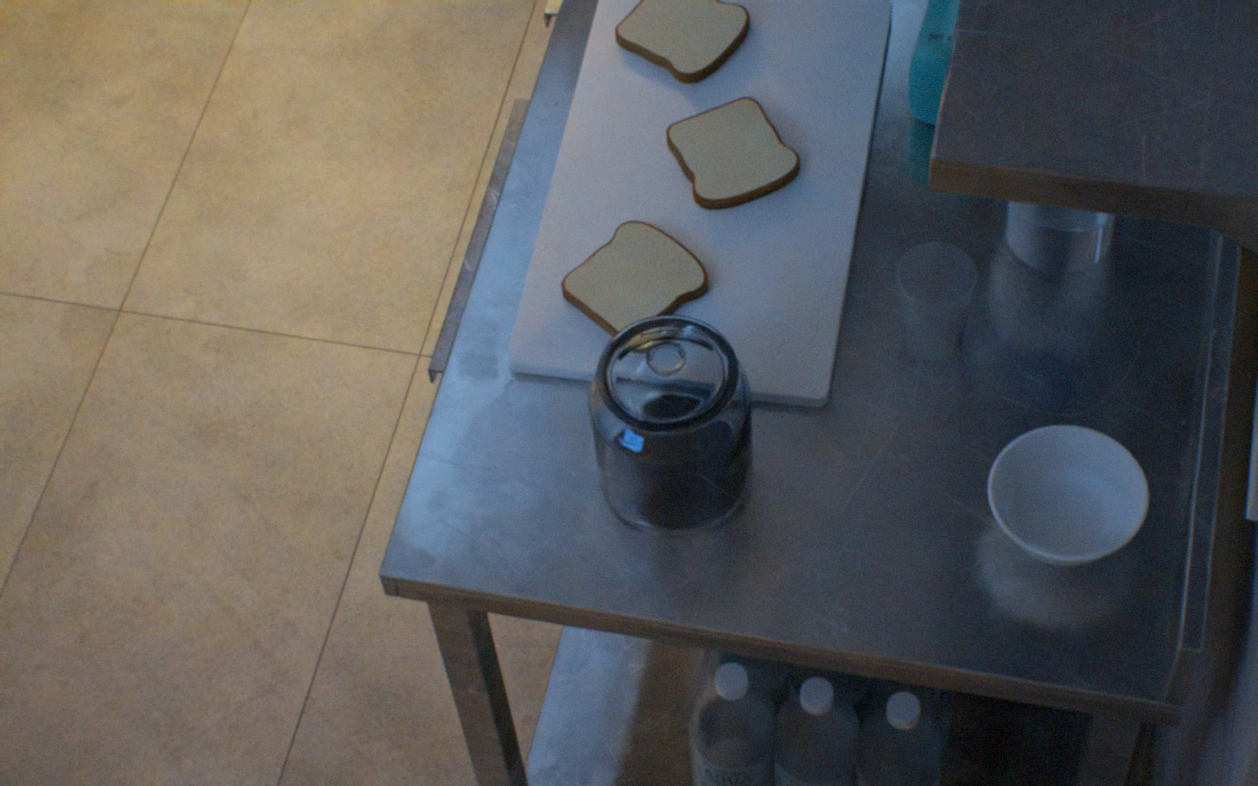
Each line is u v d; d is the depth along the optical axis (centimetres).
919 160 223.4
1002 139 143.0
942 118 144.2
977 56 146.9
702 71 228.0
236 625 299.0
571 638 272.1
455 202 336.5
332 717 290.6
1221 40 146.4
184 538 307.0
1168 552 197.4
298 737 289.4
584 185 222.4
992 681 192.7
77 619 301.1
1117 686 190.6
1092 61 146.1
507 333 215.0
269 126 347.1
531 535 202.4
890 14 232.5
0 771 289.4
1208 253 214.9
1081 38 147.2
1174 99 143.9
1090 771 205.9
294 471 311.9
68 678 296.2
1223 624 208.4
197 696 293.6
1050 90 145.0
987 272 215.3
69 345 326.3
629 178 222.6
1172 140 142.0
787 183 220.6
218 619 299.7
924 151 224.0
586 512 203.4
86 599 302.7
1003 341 210.8
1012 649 193.1
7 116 351.7
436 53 353.3
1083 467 199.8
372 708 291.0
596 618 199.1
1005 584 196.7
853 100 226.3
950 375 209.1
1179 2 148.4
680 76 228.2
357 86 350.5
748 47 231.1
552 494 204.7
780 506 202.5
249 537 306.4
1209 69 145.1
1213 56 145.7
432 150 342.4
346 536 305.5
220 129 347.4
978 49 147.3
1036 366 209.0
